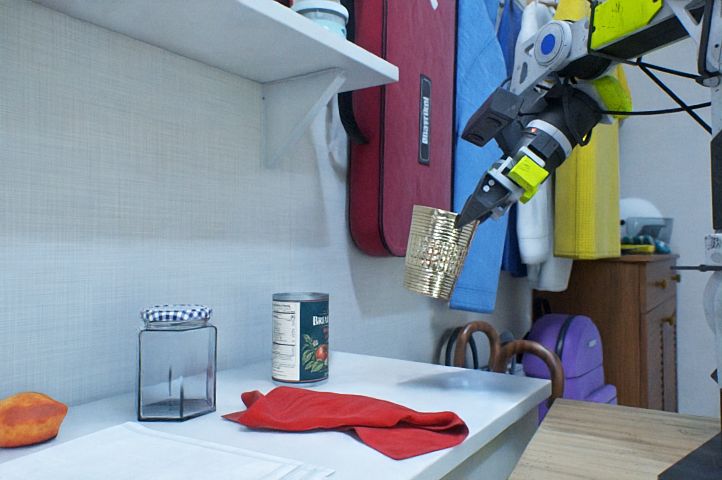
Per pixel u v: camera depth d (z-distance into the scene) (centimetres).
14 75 53.3
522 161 54.5
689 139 240.6
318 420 47.8
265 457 41.0
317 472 38.8
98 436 44.9
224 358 74.3
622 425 55.5
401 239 97.2
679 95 243.0
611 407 61.7
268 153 80.1
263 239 80.4
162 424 50.1
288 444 44.9
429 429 48.3
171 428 49.0
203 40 63.7
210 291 72.4
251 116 78.6
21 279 53.6
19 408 44.6
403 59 96.1
